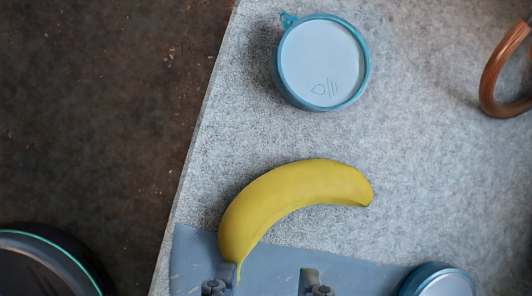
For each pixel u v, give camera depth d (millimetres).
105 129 1129
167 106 1161
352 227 355
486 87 327
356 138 355
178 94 1166
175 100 1165
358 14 354
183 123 1170
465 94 376
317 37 322
